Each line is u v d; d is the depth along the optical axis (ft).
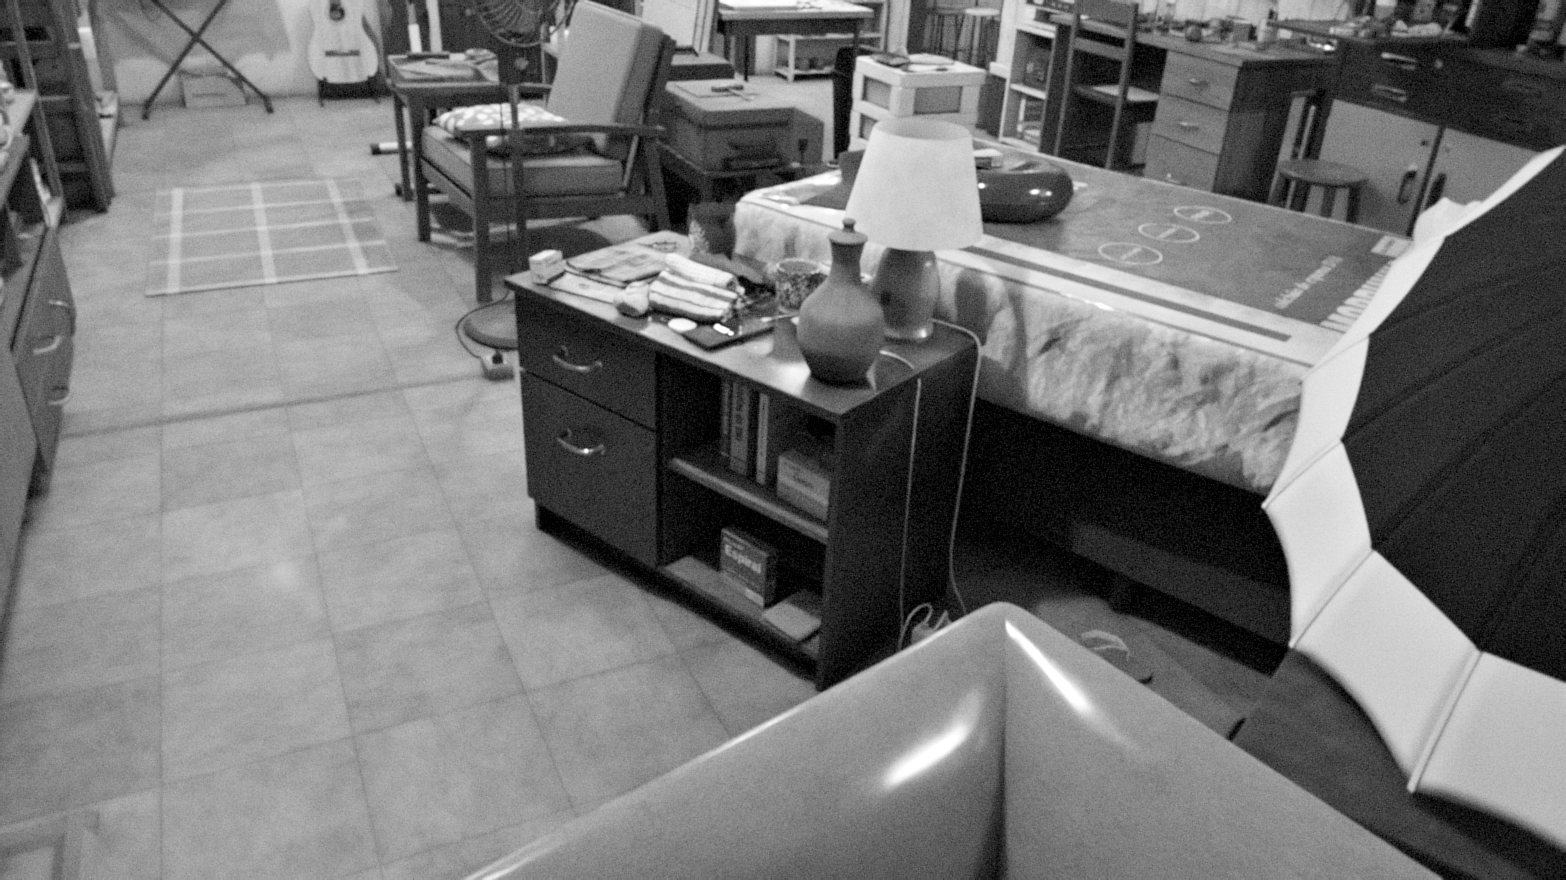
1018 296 6.753
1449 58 12.339
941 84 13.423
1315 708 4.479
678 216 15.244
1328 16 15.002
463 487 8.756
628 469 7.232
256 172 16.205
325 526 8.179
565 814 5.894
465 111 12.431
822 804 3.043
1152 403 6.433
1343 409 5.052
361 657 6.918
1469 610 3.940
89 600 7.272
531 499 8.649
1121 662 7.158
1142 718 3.276
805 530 6.499
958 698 3.404
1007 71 19.695
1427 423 4.418
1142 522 7.186
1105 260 7.151
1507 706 3.749
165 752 6.128
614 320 6.787
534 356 7.484
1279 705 4.486
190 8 19.436
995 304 6.865
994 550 8.330
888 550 6.890
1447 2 13.177
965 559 8.206
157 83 19.715
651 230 14.525
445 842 5.689
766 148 12.902
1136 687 3.377
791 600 7.091
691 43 15.242
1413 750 4.031
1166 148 15.462
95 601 7.266
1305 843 2.894
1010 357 6.938
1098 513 7.385
